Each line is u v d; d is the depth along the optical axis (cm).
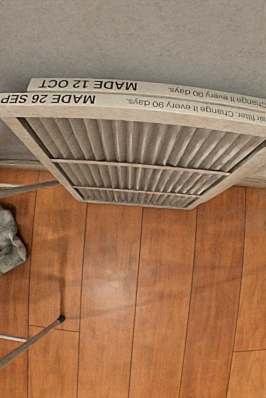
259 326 66.1
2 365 28.8
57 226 68.2
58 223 68.4
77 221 68.6
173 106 21.8
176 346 64.7
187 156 33.9
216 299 66.9
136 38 16.1
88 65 19.9
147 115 22.6
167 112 21.8
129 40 16.4
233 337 65.5
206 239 69.1
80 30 15.4
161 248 68.4
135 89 21.8
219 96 22.1
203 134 26.6
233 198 70.9
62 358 63.2
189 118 22.4
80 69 20.6
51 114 23.0
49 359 62.9
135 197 60.6
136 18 14.1
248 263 68.5
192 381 63.3
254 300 67.1
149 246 68.4
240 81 20.2
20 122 24.8
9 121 24.4
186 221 69.6
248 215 70.4
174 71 20.1
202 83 21.5
